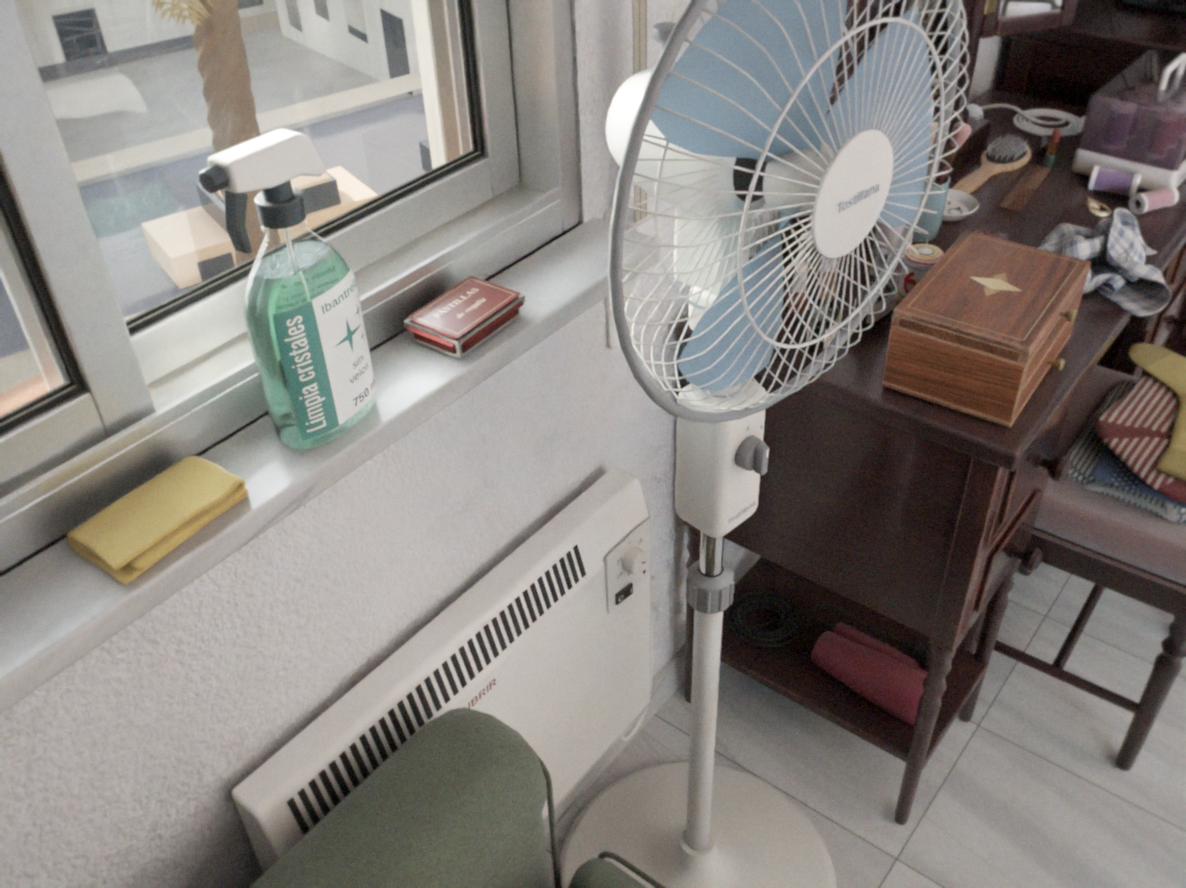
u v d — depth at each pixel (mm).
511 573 1243
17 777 850
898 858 1613
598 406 1343
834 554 1451
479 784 1009
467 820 986
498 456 1211
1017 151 1726
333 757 1065
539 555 1265
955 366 1191
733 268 919
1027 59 1982
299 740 1071
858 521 1394
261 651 1020
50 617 744
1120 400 1608
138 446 832
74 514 809
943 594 1357
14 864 879
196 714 982
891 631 1763
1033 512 1449
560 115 1087
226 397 882
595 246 1136
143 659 908
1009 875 1587
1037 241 1528
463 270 1056
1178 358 1666
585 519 1312
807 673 1700
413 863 951
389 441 916
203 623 948
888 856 1617
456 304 1001
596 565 1328
